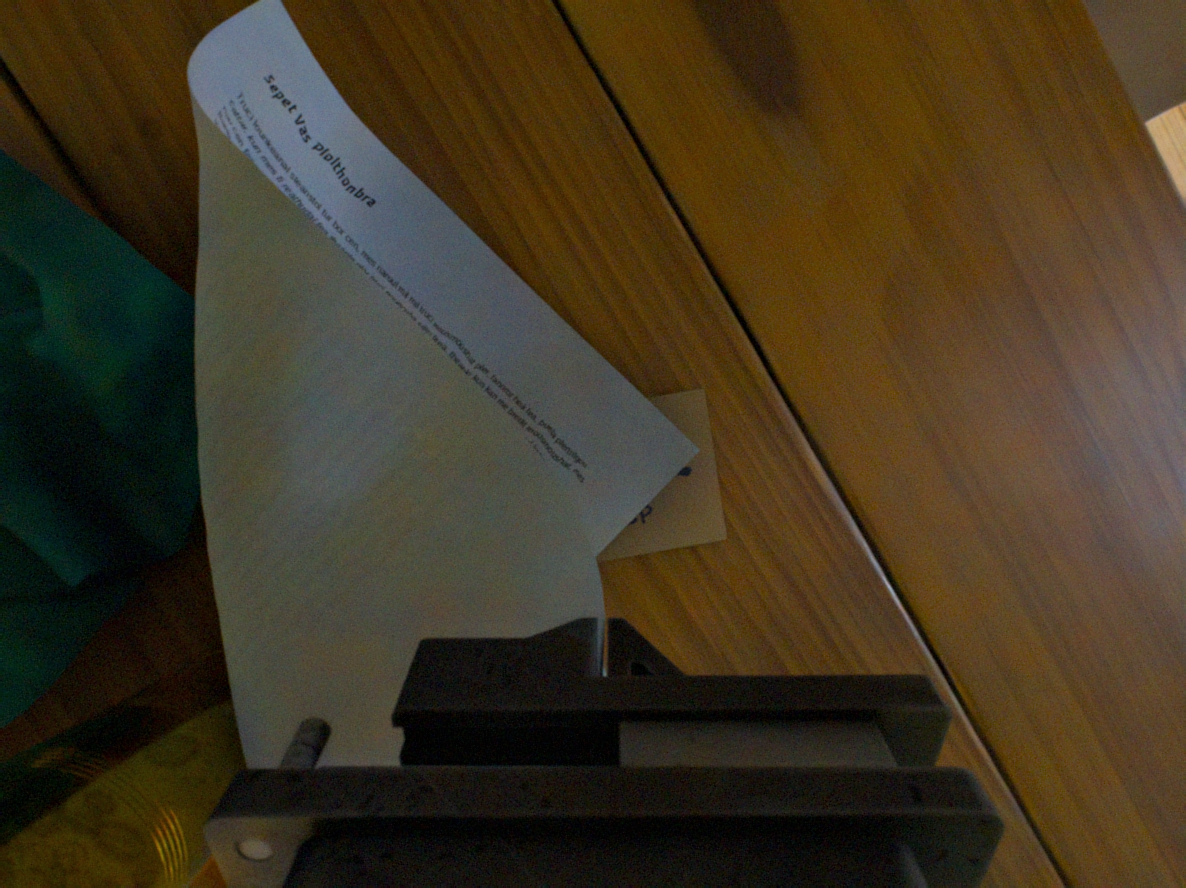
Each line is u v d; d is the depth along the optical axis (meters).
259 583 0.166
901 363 0.241
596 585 0.160
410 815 0.078
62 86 0.216
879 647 0.247
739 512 0.240
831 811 0.079
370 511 0.170
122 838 0.131
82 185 0.222
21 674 0.188
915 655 0.248
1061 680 0.253
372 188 0.221
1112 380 0.247
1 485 0.187
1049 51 0.238
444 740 0.100
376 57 0.222
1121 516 0.251
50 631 0.194
